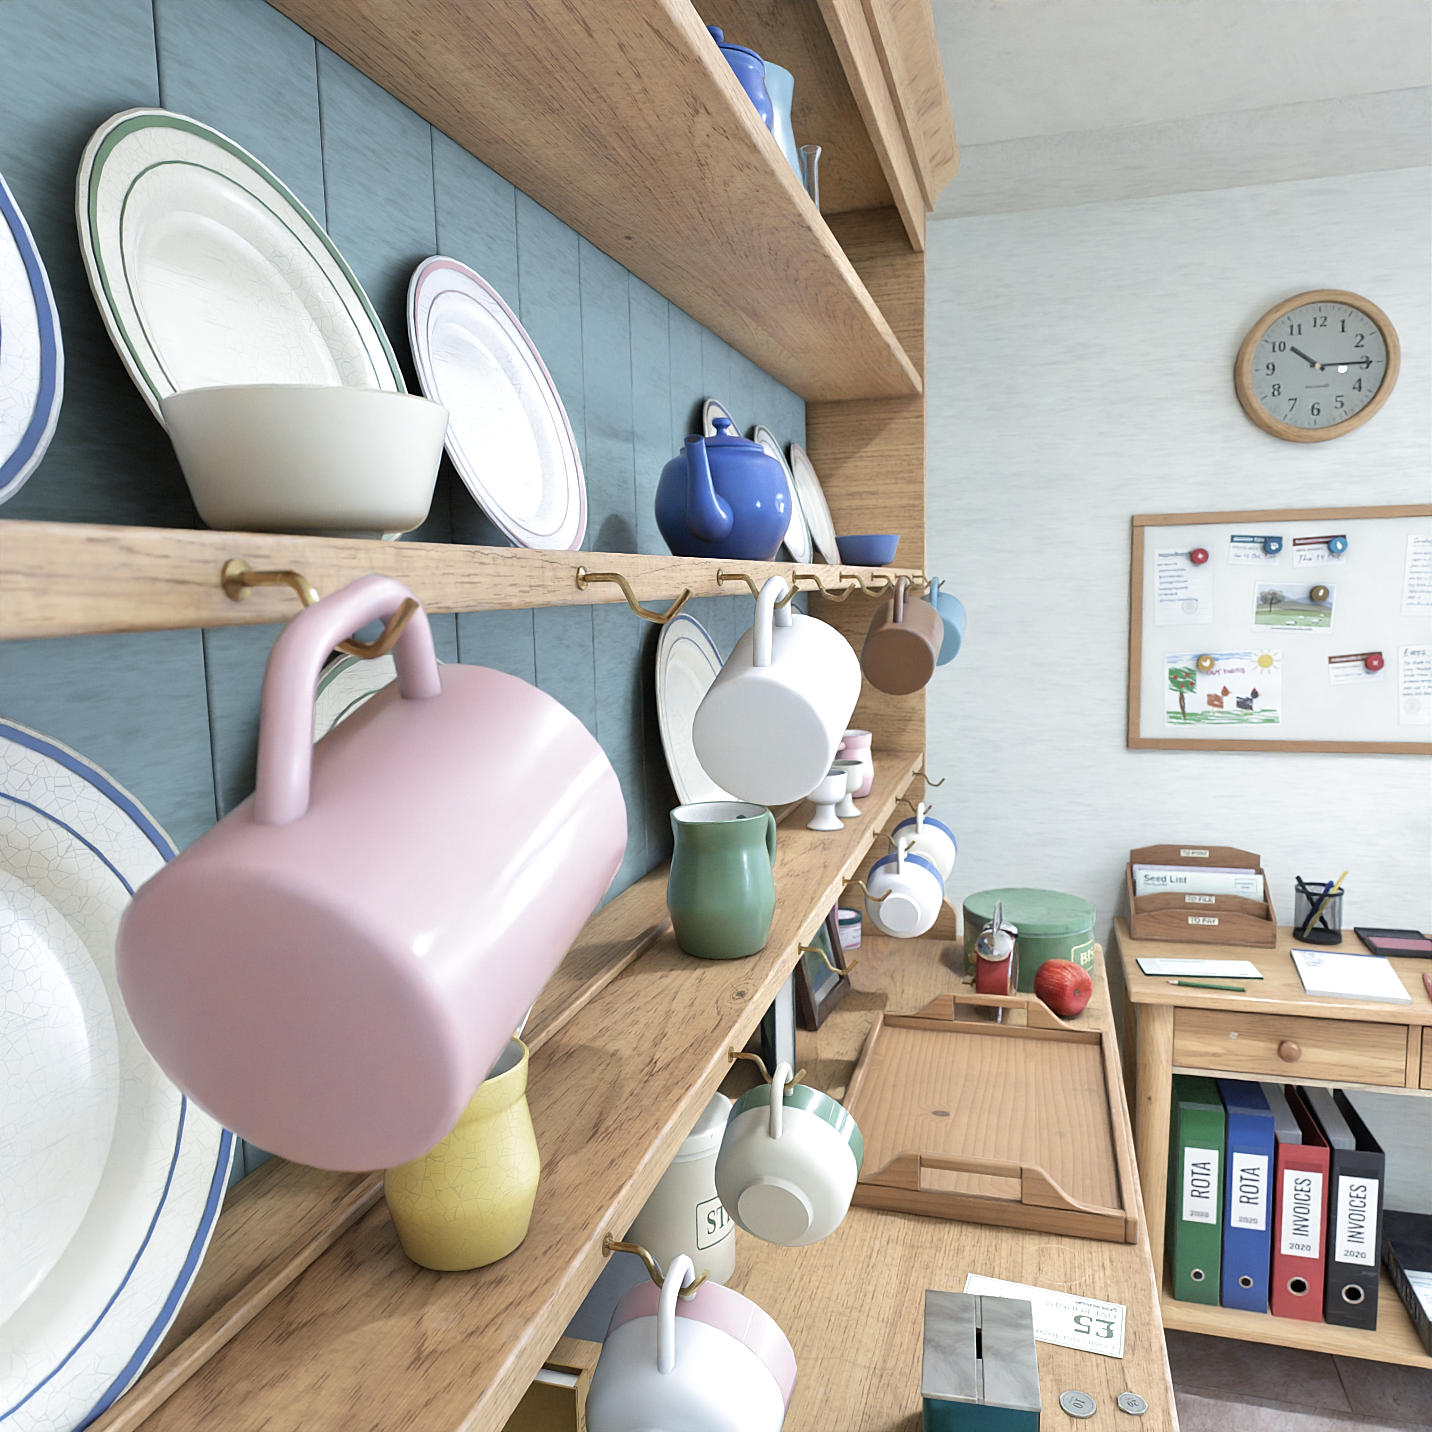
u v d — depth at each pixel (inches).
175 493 18.90
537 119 26.37
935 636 47.22
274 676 8.70
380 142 24.59
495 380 28.95
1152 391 83.26
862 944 70.26
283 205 20.73
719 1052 25.78
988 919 62.08
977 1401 26.41
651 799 42.31
